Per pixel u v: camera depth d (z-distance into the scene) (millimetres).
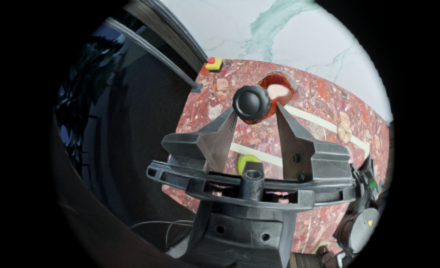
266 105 80
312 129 369
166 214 1775
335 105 322
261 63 459
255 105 84
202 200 52
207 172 73
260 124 450
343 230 68
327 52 196
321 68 296
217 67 493
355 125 273
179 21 265
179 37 472
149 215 1976
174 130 1799
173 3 152
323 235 284
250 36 318
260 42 335
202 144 64
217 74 541
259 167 55
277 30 234
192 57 699
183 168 74
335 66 227
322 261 162
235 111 97
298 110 394
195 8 196
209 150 74
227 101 508
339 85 302
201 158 71
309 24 132
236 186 58
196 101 570
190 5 177
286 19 163
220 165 98
